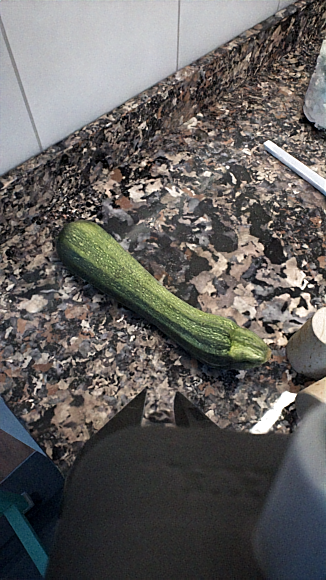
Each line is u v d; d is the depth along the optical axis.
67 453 0.245
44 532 0.993
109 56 0.299
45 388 0.265
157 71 0.345
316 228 0.335
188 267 0.315
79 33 0.270
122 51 0.305
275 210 0.345
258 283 0.307
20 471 1.064
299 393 0.242
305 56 0.466
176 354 0.278
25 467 1.069
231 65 0.400
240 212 0.344
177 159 0.377
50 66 0.269
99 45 0.287
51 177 0.318
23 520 0.830
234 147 0.386
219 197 0.353
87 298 0.300
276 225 0.336
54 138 0.309
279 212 0.344
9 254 0.321
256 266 0.315
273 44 0.431
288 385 0.266
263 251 0.323
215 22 0.359
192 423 0.166
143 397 0.185
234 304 0.298
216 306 0.297
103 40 0.286
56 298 0.300
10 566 0.958
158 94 0.349
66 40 0.266
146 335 0.285
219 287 0.305
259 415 0.256
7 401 0.261
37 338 0.284
